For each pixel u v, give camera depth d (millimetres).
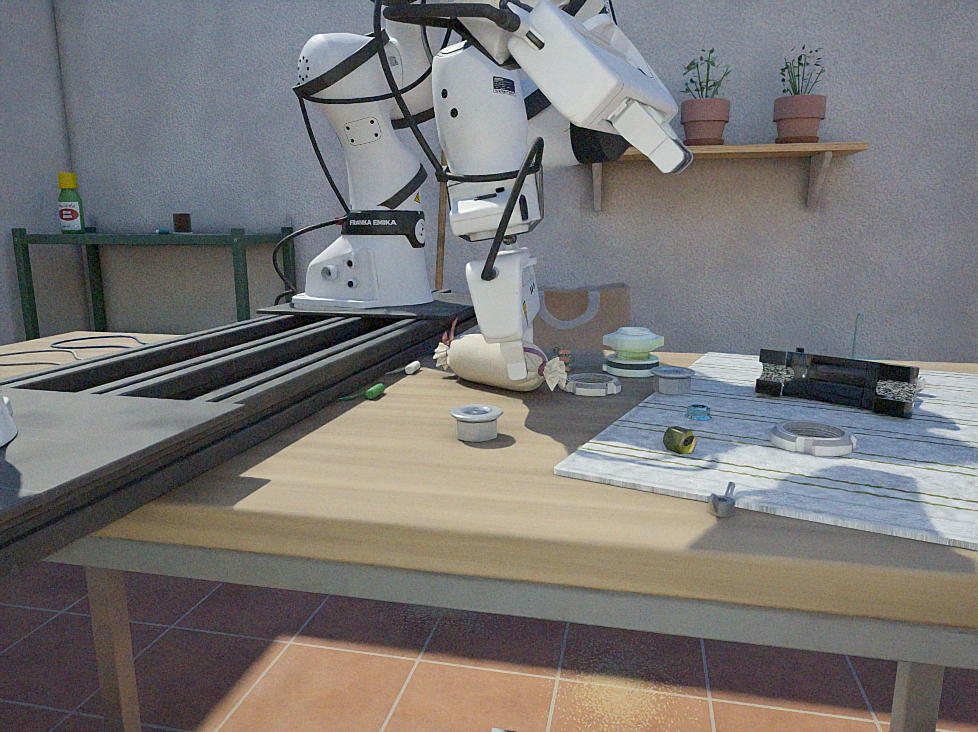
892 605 364
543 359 711
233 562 493
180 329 2640
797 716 1351
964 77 1952
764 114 2077
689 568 383
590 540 395
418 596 466
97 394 532
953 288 2060
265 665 1510
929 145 2002
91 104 2537
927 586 358
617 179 2201
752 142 2098
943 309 2076
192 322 2623
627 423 603
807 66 2029
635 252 2232
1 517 319
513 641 1593
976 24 1922
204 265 2566
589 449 535
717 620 425
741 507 436
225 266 2549
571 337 2033
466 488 470
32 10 2414
